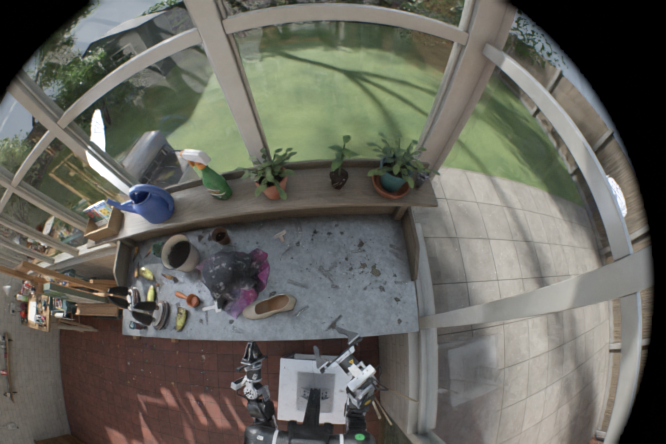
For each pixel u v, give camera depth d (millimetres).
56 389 1808
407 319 891
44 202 613
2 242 683
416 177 666
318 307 942
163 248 947
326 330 919
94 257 1347
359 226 996
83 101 277
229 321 968
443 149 627
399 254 951
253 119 552
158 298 1030
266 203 695
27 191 468
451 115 464
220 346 1853
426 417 882
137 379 1863
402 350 1168
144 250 1103
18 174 331
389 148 489
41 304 1321
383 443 1538
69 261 1402
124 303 934
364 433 577
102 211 704
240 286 884
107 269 1736
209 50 295
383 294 924
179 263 993
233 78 396
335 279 958
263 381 1759
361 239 983
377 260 956
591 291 143
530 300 317
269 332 941
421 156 688
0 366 832
